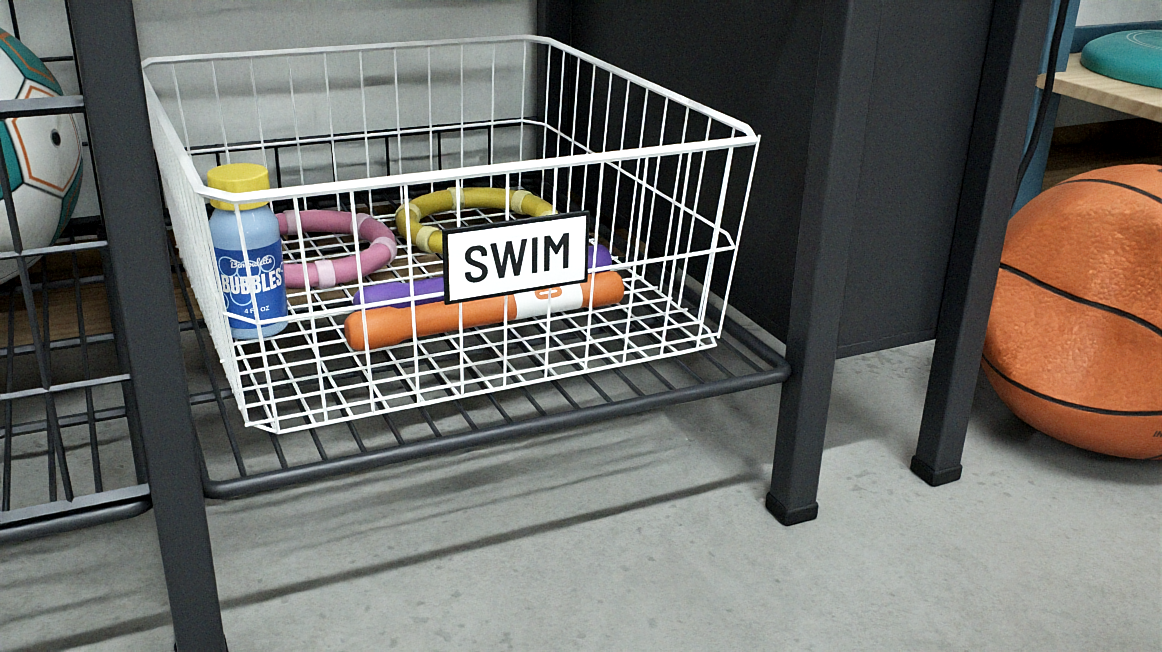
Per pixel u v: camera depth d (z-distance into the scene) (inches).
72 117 30.74
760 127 30.12
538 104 41.79
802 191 28.81
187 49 36.77
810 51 27.56
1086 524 30.74
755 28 29.60
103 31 18.41
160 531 22.50
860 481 32.45
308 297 23.54
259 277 27.99
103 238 35.81
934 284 30.36
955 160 28.87
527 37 38.00
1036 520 30.85
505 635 26.03
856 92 25.42
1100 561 29.21
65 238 37.53
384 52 39.55
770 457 33.54
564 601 27.20
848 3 24.45
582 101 40.47
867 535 30.01
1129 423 30.70
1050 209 32.21
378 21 39.03
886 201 28.43
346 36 38.77
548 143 41.84
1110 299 31.29
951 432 31.63
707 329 30.27
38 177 28.93
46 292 31.84
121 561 28.20
